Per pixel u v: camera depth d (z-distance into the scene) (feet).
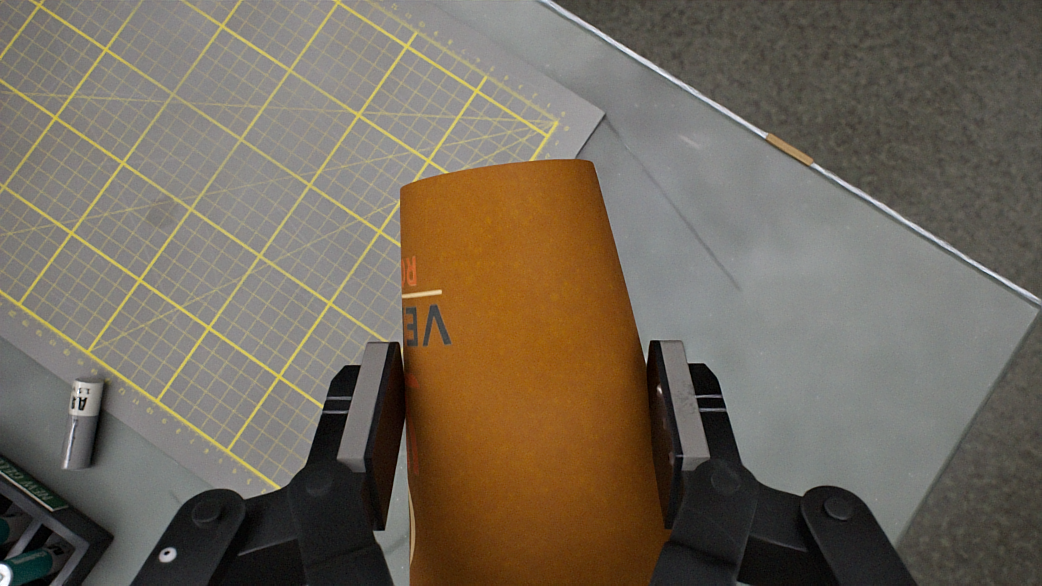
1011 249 4.233
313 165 1.514
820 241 1.465
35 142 1.543
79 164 1.534
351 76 1.530
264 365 1.475
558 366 0.548
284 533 0.462
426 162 1.505
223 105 1.535
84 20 1.567
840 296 1.452
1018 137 4.298
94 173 1.531
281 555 0.464
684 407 0.525
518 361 0.545
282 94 1.532
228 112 1.533
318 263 1.492
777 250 1.466
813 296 1.454
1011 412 4.141
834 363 1.439
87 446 1.444
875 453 1.418
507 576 0.538
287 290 1.489
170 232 1.511
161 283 1.501
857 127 4.343
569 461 0.543
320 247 1.495
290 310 1.484
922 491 1.408
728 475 0.467
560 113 1.504
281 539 0.459
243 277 1.495
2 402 1.499
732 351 1.449
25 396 1.498
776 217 1.473
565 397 0.547
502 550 0.540
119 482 1.472
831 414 1.429
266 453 1.457
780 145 1.488
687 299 1.464
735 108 4.385
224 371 1.477
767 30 4.426
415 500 0.594
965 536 4.083
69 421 1.432
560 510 0.538
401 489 1.448
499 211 0.554
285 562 0.468
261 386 1.471
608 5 4.483
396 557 1.435
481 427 0.548
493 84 1.516
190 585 0.417
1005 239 4.241
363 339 1.472
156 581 0.419
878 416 1.425
